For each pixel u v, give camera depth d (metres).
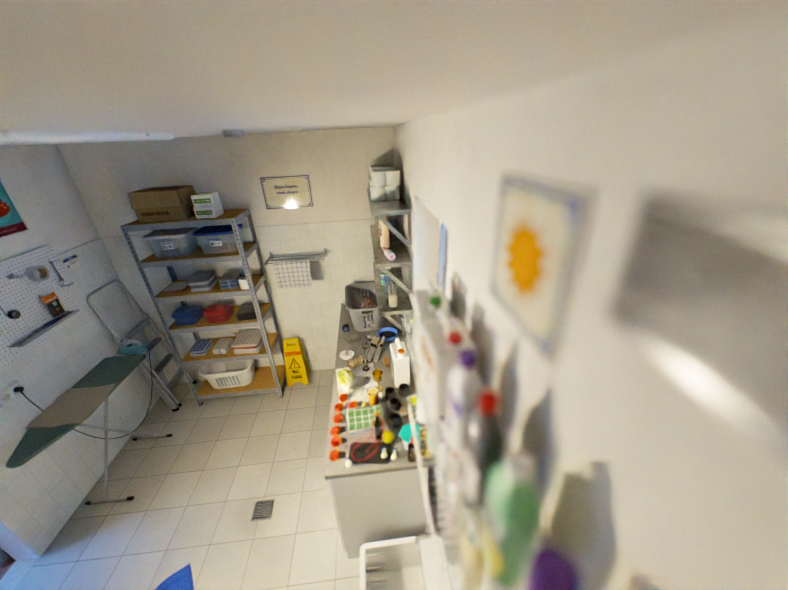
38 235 2.359
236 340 3.233
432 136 1.333
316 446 2.884
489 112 0.743
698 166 0.291
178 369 3.464
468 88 0.535
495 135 0.721
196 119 0.899
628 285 0.370
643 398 0.375
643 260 0.348
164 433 3.080
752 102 0.246
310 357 3.747
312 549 2.155
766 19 0.225
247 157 2.754
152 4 0.160
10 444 2.052
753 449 0.265
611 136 0.390
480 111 0.796
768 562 0.260
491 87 0.535
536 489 0.666
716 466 0.297
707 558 0.312
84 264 2.721
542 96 0.527
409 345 1.261
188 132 1.763
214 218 2.595
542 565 0.427
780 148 0.232
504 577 0.570
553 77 0.456
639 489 0.392
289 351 3.483
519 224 0.628
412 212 2.066
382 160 2.879
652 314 0.340
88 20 0.174
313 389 3.544
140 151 2.649
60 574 2.070
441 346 0.889
